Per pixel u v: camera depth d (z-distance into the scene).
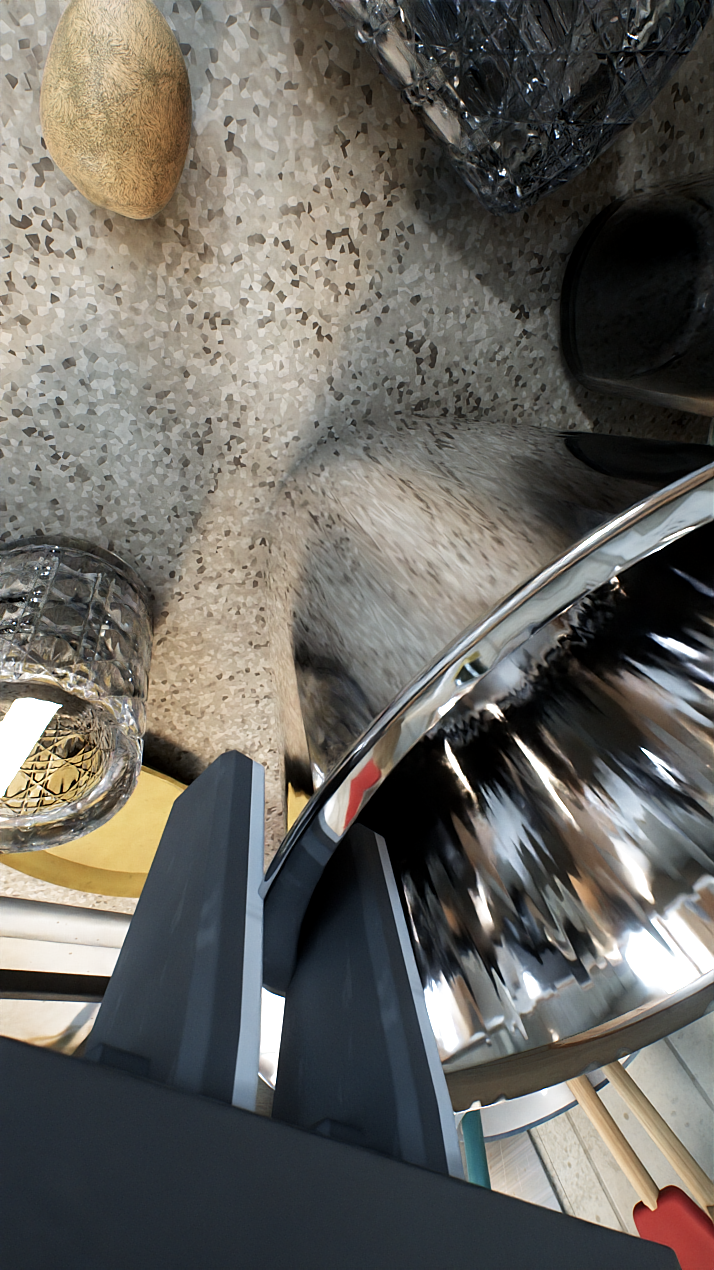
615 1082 0.297
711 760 0.203
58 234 0.186
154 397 0.219
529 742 0.255
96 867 0.331
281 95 0.185
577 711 0.249
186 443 0.232
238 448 0.239
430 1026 0.082
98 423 0.218
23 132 0.172
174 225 0.193
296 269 0.211
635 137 0.222
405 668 0.090
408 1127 0.068
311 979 0.095
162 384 0.218
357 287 0.220
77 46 0.136
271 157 0.192
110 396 0.214
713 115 0.227
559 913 0.201
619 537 0.063
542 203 0.224
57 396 0.209
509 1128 0.371
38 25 0.162
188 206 0.192
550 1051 0.168
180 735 0.308
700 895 0.190
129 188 0.155
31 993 0.337
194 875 0.080
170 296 0.204
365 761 0.070
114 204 0.162
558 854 0.218
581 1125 0.424
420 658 0.088
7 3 0.158
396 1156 0.066
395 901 0.101
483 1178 0.310
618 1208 0.389
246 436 0.237
